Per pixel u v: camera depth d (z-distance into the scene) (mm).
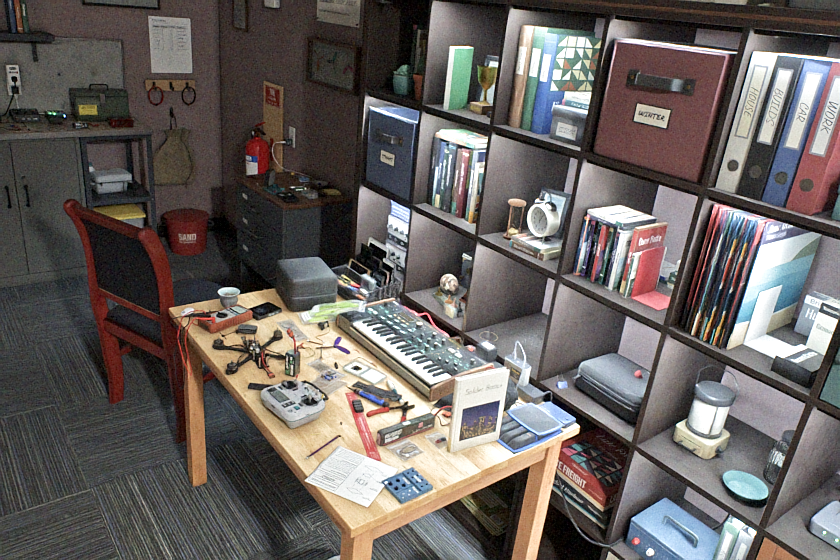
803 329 1648
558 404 2114
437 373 1912
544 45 1840
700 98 1458
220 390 3103
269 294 2422
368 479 1544
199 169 4812
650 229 1728
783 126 1349
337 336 2177
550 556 2296
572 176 2306
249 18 4123
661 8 1483
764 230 1418
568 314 1958
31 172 3712
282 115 3969
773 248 1474
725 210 1481
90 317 3627
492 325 2326
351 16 3222
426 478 1574
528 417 1807
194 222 4454
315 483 1519
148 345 2624
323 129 3624
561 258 1848
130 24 4194
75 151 3808
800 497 1584
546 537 2377
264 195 3394
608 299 1742
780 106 1341
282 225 3287
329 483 1523
